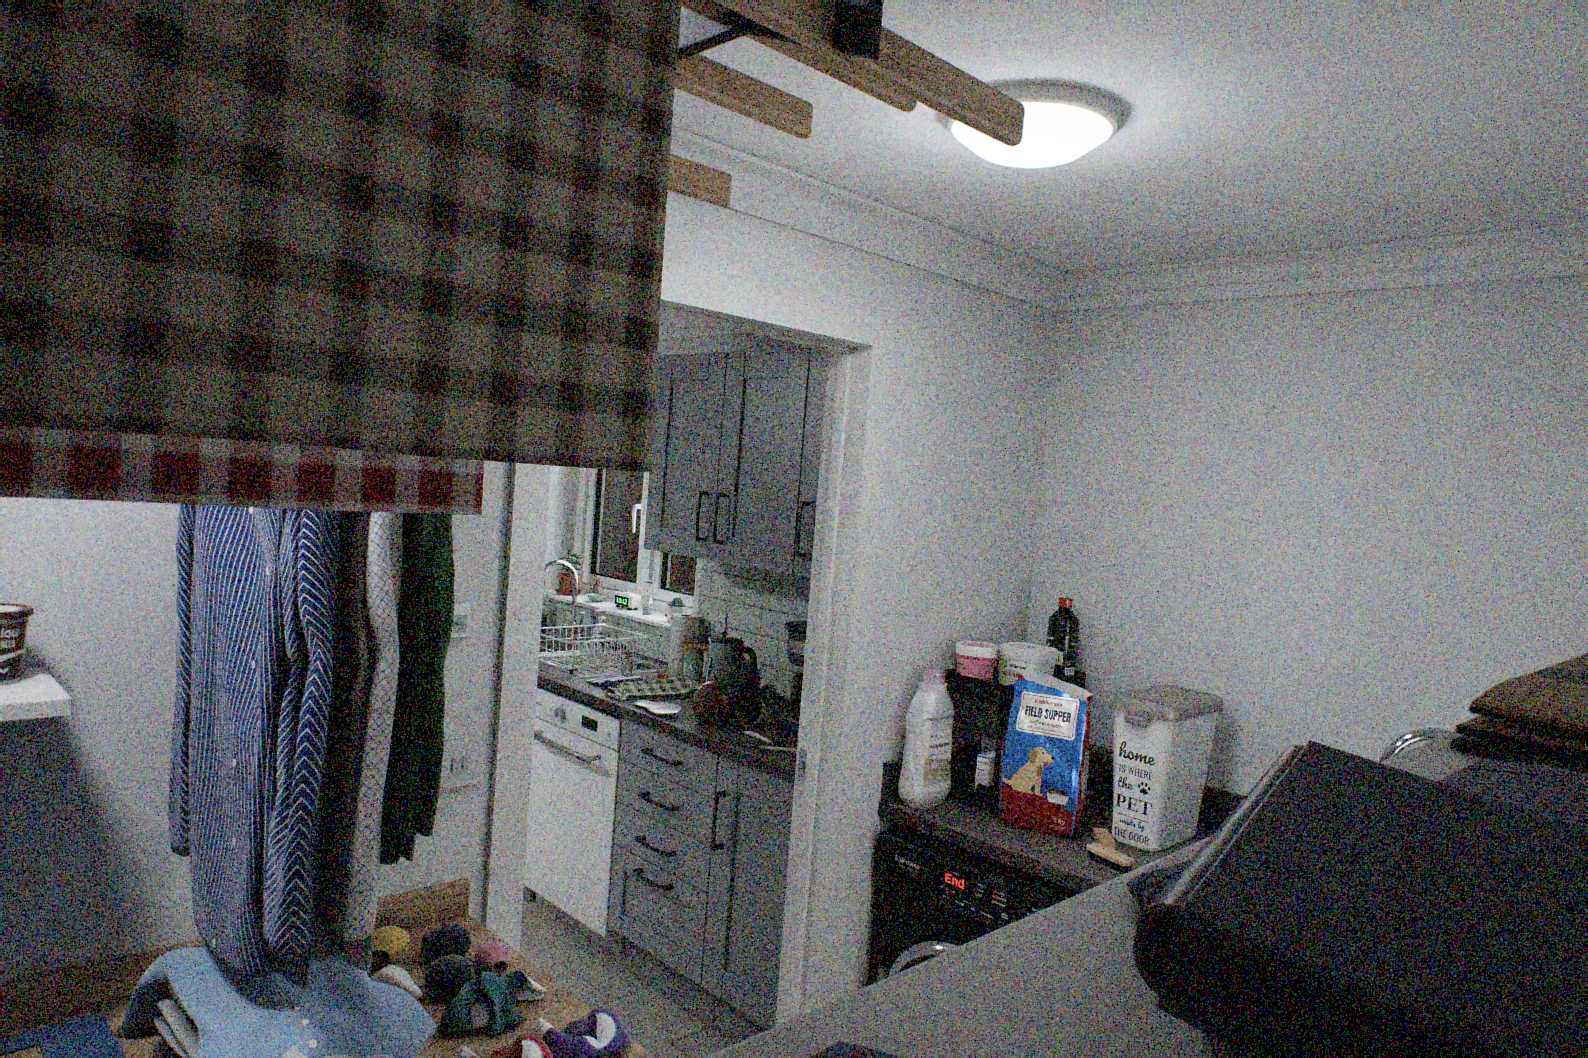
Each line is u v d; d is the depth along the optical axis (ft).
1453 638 7.340
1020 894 7.464
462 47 1.831
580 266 2.045
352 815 3.841
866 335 7.835
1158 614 8.922
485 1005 4.750
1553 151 5.466
